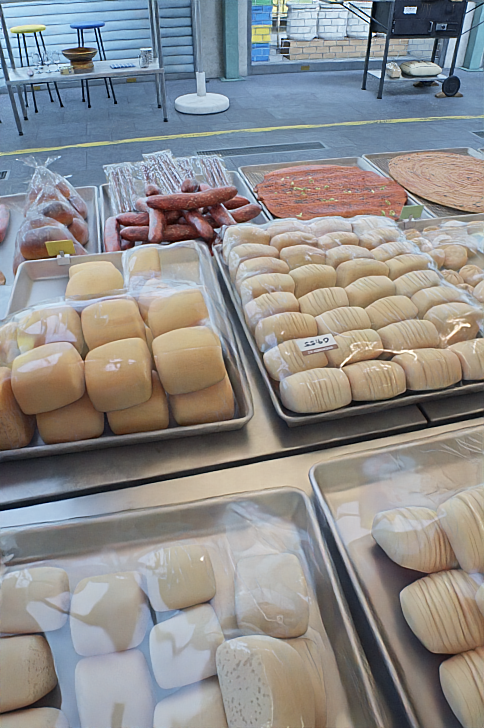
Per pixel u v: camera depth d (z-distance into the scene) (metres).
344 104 4.764
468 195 1.489
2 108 4.804
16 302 1.007
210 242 1.282
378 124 4.288
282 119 4.385
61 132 4.176
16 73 4.062
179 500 0.696
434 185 1.542
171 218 1.307
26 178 3.421
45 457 0.752
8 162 3.665
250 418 0.759
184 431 0.742
